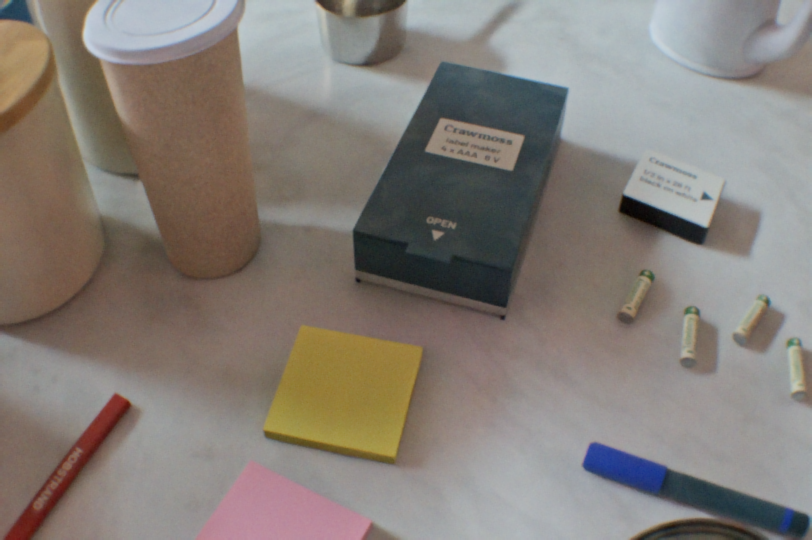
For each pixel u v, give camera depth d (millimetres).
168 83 415
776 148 632
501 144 555
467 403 480
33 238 475
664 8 695
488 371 494
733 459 450
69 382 489
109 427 463
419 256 490
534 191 525
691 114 659
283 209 586
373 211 514
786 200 592
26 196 454
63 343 509
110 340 511
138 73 409
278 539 414
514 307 526
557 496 439
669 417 470
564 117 653
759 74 702
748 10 640
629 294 522
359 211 584
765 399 476
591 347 505
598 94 674
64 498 437
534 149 552
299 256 556
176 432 467
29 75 432
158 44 395
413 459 456
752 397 477
